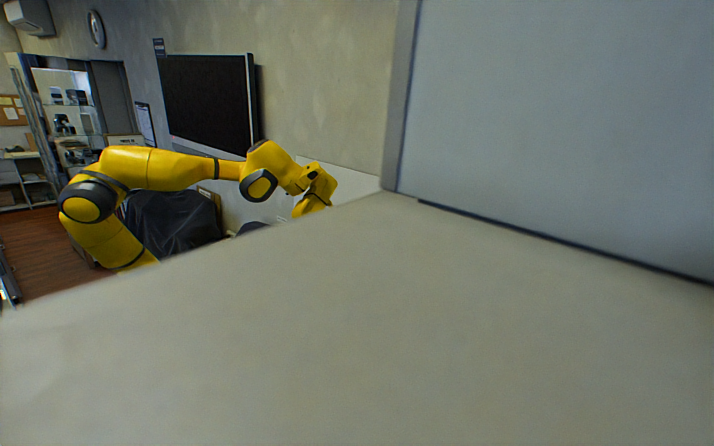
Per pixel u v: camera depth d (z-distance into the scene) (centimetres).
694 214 19.1
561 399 10.8
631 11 18.3
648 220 20.5
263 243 19.7
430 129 27.8
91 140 328.1
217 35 153.2
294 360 11.4
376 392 10.5
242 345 11.8
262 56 138.0
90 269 316.2
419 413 9.9
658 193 19.8
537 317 15.1
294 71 129.0
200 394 9.8
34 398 9.3
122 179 75.1
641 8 18.0
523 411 10.3
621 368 12.4
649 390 11.5
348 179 126.7
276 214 165.8
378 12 99.8
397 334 13.1
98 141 316.4
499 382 11.3
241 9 137.7
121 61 245.8
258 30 134.9
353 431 9.2
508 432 9.6
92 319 12.4
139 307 13.3
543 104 22.2
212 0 147.9
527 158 23.8
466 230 24.7
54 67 254.4
